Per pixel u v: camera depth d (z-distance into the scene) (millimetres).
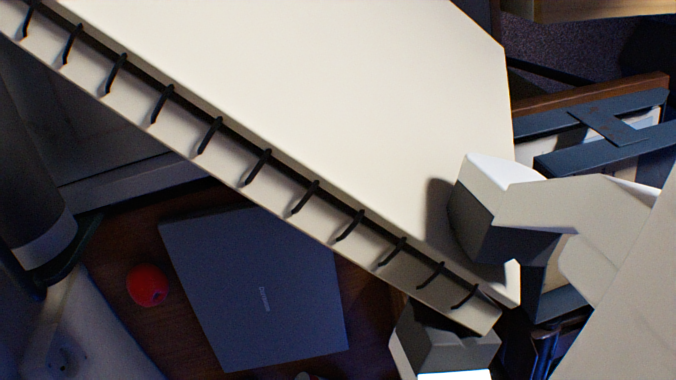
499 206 69
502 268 87
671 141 489
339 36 95
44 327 424
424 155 90
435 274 79
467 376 89
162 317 647
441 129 100
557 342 768
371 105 88
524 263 79
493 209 71
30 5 56
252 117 67
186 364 715
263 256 599
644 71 1310
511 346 833
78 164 361
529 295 607
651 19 1383
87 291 573
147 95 64
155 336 666
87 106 337
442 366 87
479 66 136
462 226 79
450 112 107
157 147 373
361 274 687
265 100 71
